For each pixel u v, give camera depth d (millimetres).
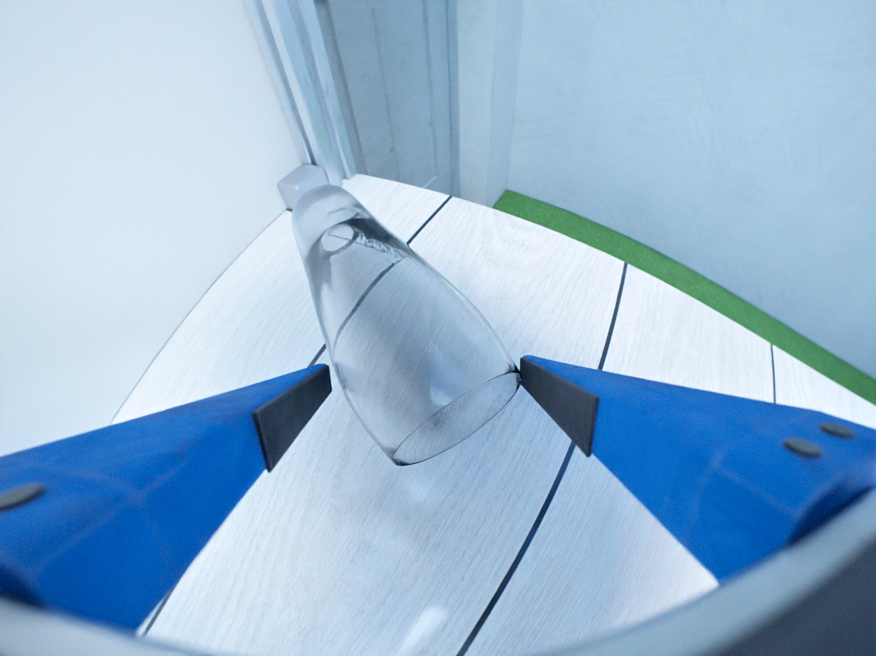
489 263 173
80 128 68
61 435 97
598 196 1106
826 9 279
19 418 76
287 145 180
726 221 832
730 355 139
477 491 115
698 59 513
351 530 107
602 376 70
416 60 604
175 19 76
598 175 1028
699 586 84
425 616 89
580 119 876
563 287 164
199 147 123
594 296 161
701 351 141
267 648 77
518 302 159
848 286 644
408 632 85
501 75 744
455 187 1149
